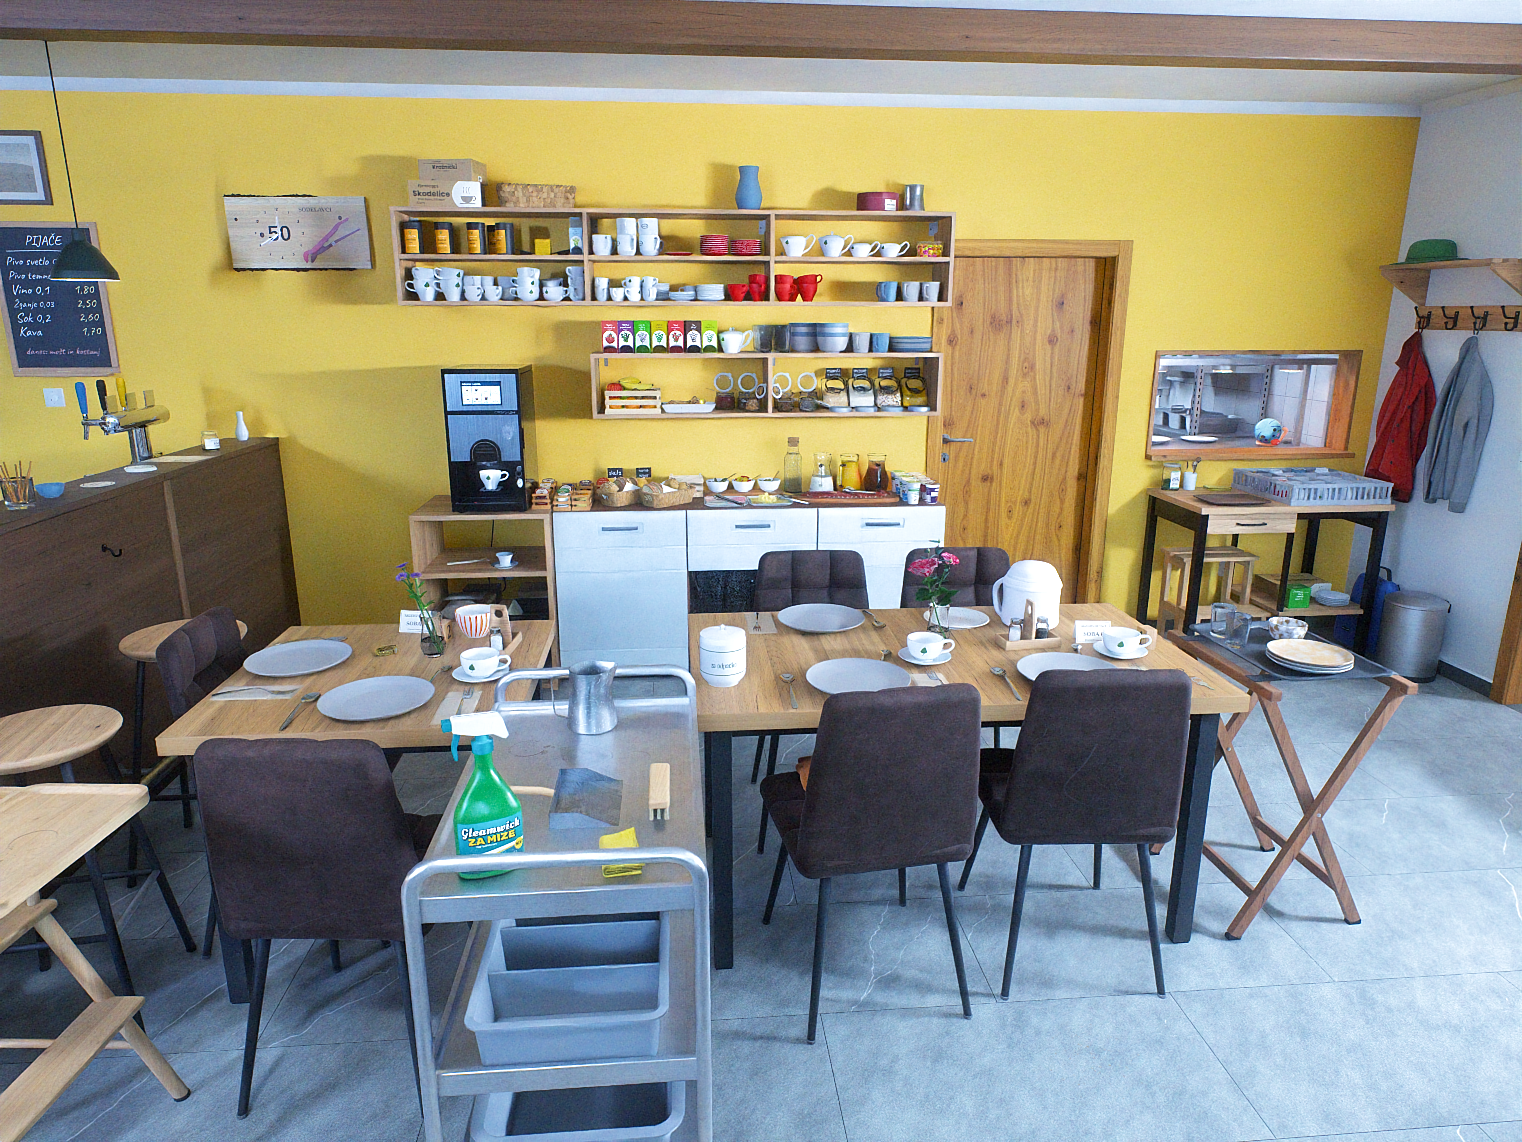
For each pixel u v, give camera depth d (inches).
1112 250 183.29
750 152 173.87
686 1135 71.18
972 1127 80.15
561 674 85.10
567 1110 73.23
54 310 169.95
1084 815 91.54
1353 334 192.23
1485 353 169.34
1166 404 279.19
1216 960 100.86
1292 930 105.77
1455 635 177.17
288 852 74.95
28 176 164.39
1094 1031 90.88
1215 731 97.27
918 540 174.94
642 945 70.28
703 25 121.14
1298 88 167.49
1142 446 194.27
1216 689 96.16
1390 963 100.41
